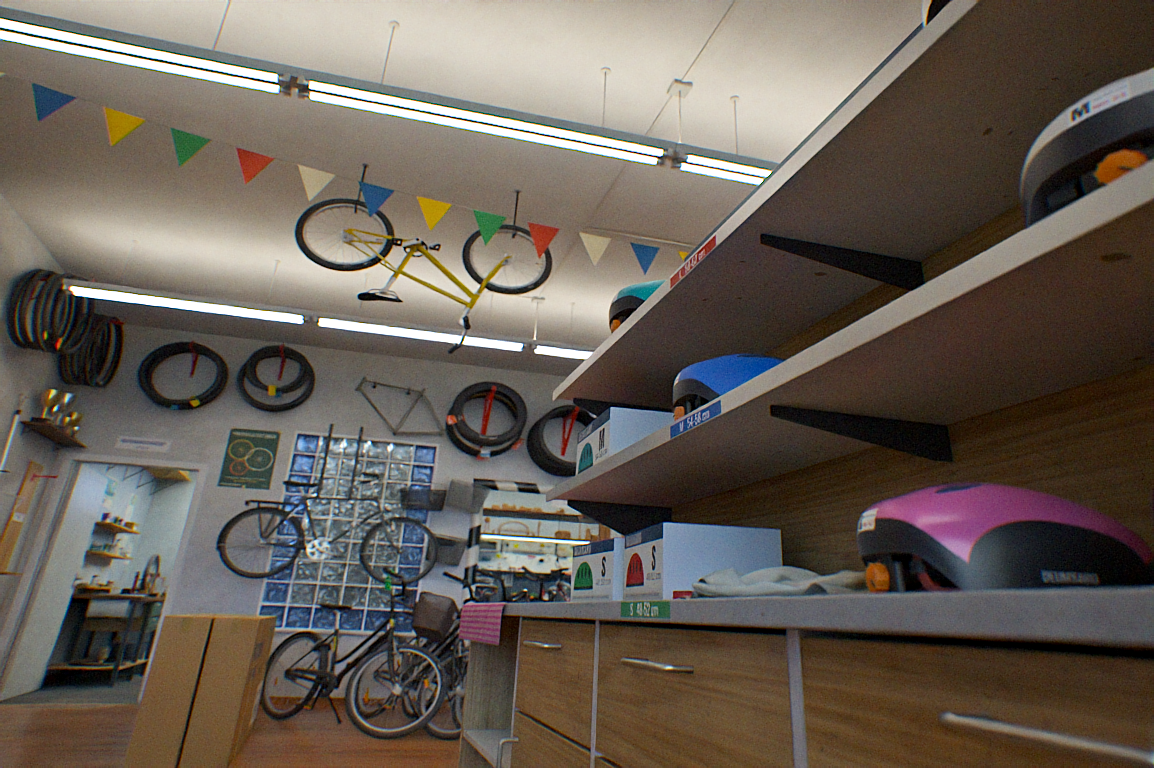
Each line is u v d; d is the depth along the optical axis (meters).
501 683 2.244
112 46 2.814
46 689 6.632
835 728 0.623
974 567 0.607
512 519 10.747
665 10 3.133
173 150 4.250
